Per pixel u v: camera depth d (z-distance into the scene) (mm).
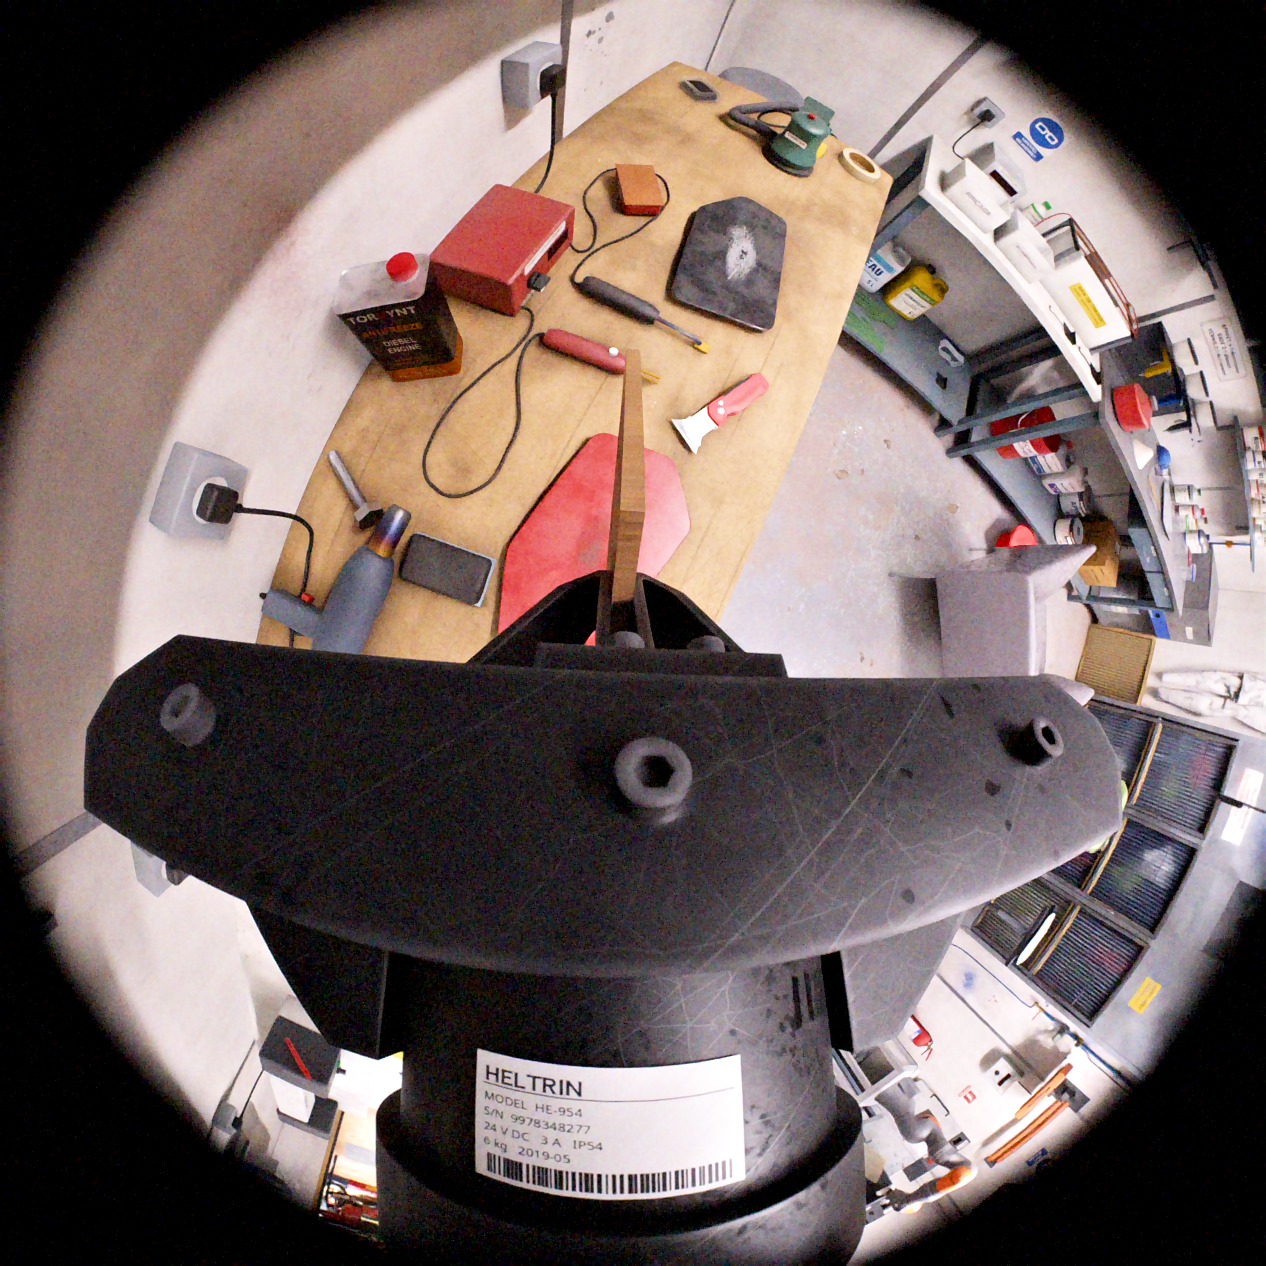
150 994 189
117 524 182
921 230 1031
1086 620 2161
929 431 1668
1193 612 1157
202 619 346
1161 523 1003
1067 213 483
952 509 1737
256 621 469
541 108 346
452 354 448
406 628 525
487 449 519
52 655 127
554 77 247
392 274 286
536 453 533
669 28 317
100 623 184
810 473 1566
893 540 1677
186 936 321
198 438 247
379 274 297
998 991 1642
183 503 231
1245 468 490
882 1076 1886
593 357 506
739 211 513
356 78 113
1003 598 1092
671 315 541
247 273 194
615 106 454
